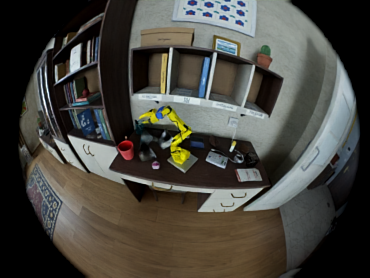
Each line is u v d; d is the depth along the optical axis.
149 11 0.323
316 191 1.082
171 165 0.662
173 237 0.798
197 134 0.964
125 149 0.663
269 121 0.847
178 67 0.644
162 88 0.553
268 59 0.395
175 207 1.089
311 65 0.350
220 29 0.434
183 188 0.642
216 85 0.711
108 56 0.373
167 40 0.377
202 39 0.503
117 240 0.602
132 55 0.404
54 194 0.523
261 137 0.971
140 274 0.343
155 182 0.623
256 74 0.608
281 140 0.970
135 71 0.496
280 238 0.631
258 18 0.286
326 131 0.274
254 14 0.263
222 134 0.987
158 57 0.593
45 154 0.871
